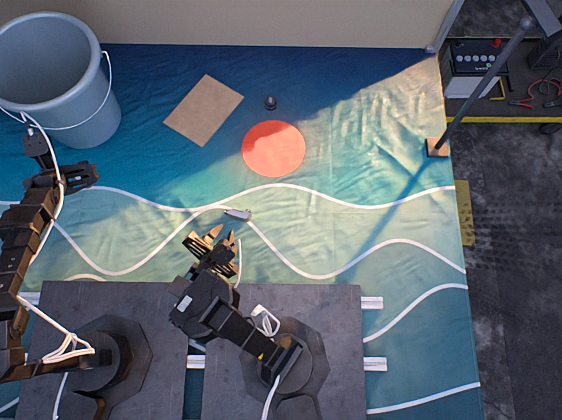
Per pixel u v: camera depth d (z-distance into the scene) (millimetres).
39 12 1015
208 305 614
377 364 991
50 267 1085
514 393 1758
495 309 1871
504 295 1892
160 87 1268
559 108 2030
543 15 707
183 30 1263
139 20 1228
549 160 2118
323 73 1290
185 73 1285
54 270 1083
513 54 2132
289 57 1308
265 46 1321
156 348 988
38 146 826
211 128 1219
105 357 859
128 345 975
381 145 1210
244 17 1212
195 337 596
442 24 1226
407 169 1186
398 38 1284
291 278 1082
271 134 1219
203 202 1148
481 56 1873
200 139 1207
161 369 973
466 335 1039
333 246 1111
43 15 1016
